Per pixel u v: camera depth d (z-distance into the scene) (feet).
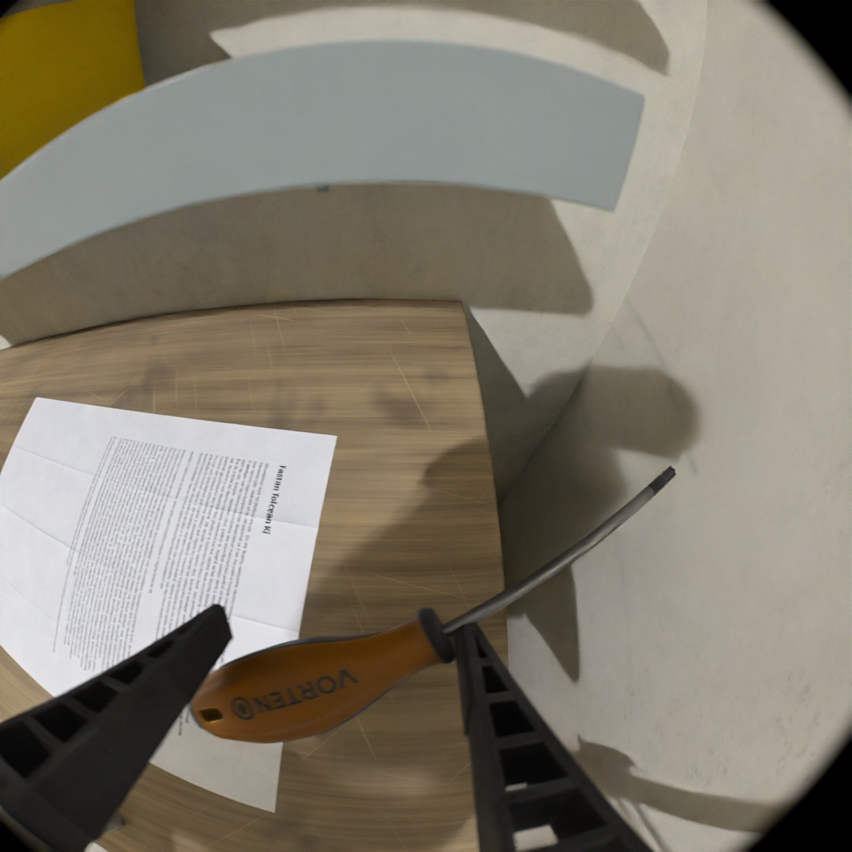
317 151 0.174
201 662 0.268
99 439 0.922
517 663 2.072
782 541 0.422
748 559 0.528
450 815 0.406
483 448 0.914
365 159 0.180
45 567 0.668
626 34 0.364
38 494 0.797
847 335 0.235
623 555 1.151
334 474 0.876
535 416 1.862
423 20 0.469
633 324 1.131
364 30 0.497
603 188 0.178
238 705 0.250
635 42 0.375
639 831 0.336
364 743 0.526
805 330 0.368
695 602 0.696
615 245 0.988
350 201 0.942
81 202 0.167
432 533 0.794
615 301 1.192
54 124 0.280
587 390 1.533
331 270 1.153
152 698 0.187
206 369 1.071
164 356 1.112
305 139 0.166
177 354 1.114
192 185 0.181
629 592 1.061
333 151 0.174
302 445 0.919
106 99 0.381
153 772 0.404
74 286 1.064
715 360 0.716
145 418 0.967
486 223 0.990
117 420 0.963
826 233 0.222
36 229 0.170
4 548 0.667
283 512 0.820
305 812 0.408
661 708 0.655
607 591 1.217
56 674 0.492
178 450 0.907
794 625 0.295
